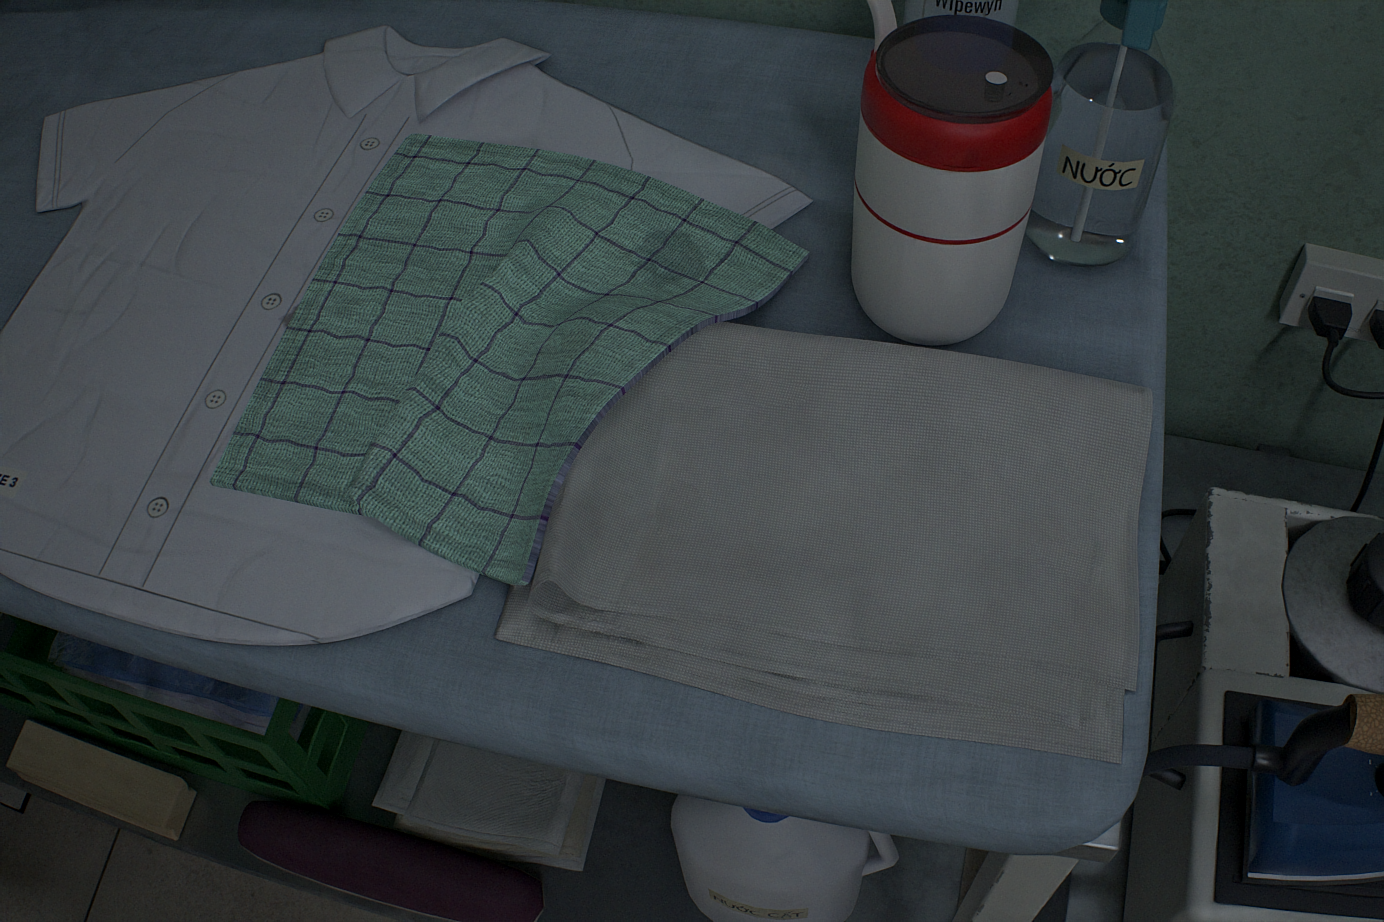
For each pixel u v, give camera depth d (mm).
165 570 573
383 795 1126
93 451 612
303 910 1266
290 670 556
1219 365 1108
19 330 661
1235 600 835
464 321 652
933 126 555
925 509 620
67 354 651
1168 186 952
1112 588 601
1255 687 796
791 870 967
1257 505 883
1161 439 666
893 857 1014
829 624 581
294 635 557
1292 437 1170
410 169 744
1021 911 684
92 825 1291
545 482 581
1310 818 679
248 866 1129
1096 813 540
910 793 539
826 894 1003
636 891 1154
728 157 769
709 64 829
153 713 1025
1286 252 982
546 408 614
